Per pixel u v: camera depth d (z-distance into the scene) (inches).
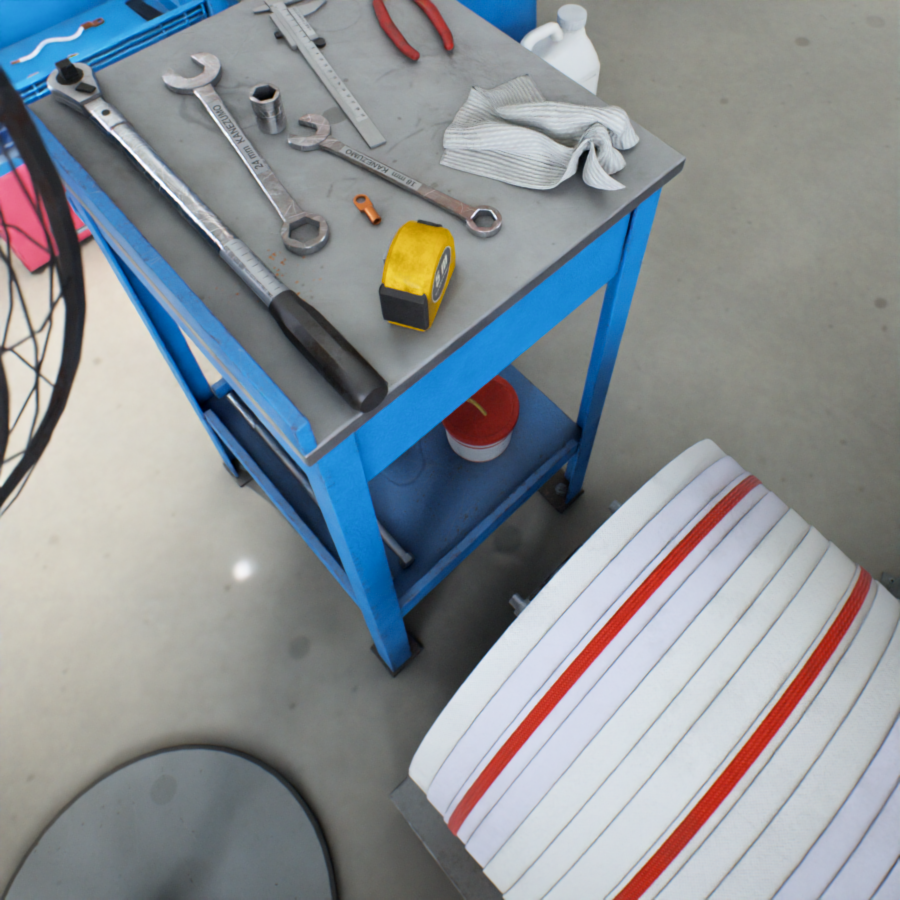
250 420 47.97
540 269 26.76
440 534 44.71
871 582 29.97
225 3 66.95
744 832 23.11
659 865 23.49
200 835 42.73
